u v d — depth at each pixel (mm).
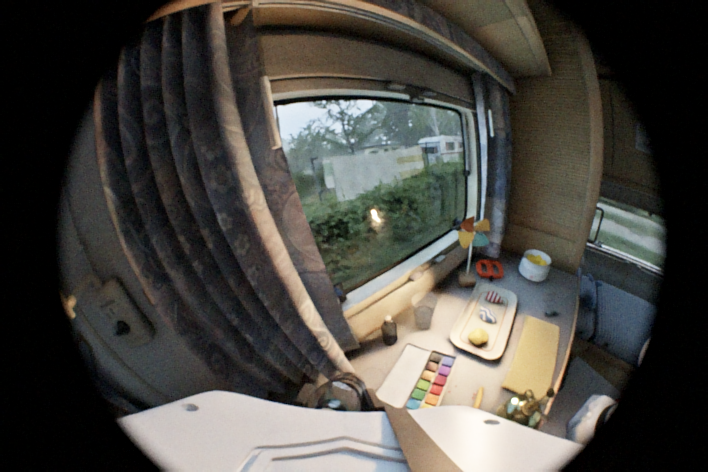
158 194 130
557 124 343
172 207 128
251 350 265
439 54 318
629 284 381
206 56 100
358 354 428
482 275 573
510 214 648
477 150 571
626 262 400
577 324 478
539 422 140
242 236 182
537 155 463
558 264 501
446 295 556
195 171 140
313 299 311
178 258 154
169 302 146
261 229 166
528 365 257
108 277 122
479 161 588
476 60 238
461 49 206
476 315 447
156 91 78
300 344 259
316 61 209
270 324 240
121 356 128
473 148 573
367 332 447
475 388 274
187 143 124
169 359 205
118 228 84
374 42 265
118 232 84
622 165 297
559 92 277
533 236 584
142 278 111
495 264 614
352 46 225
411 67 299
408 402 281
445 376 319
